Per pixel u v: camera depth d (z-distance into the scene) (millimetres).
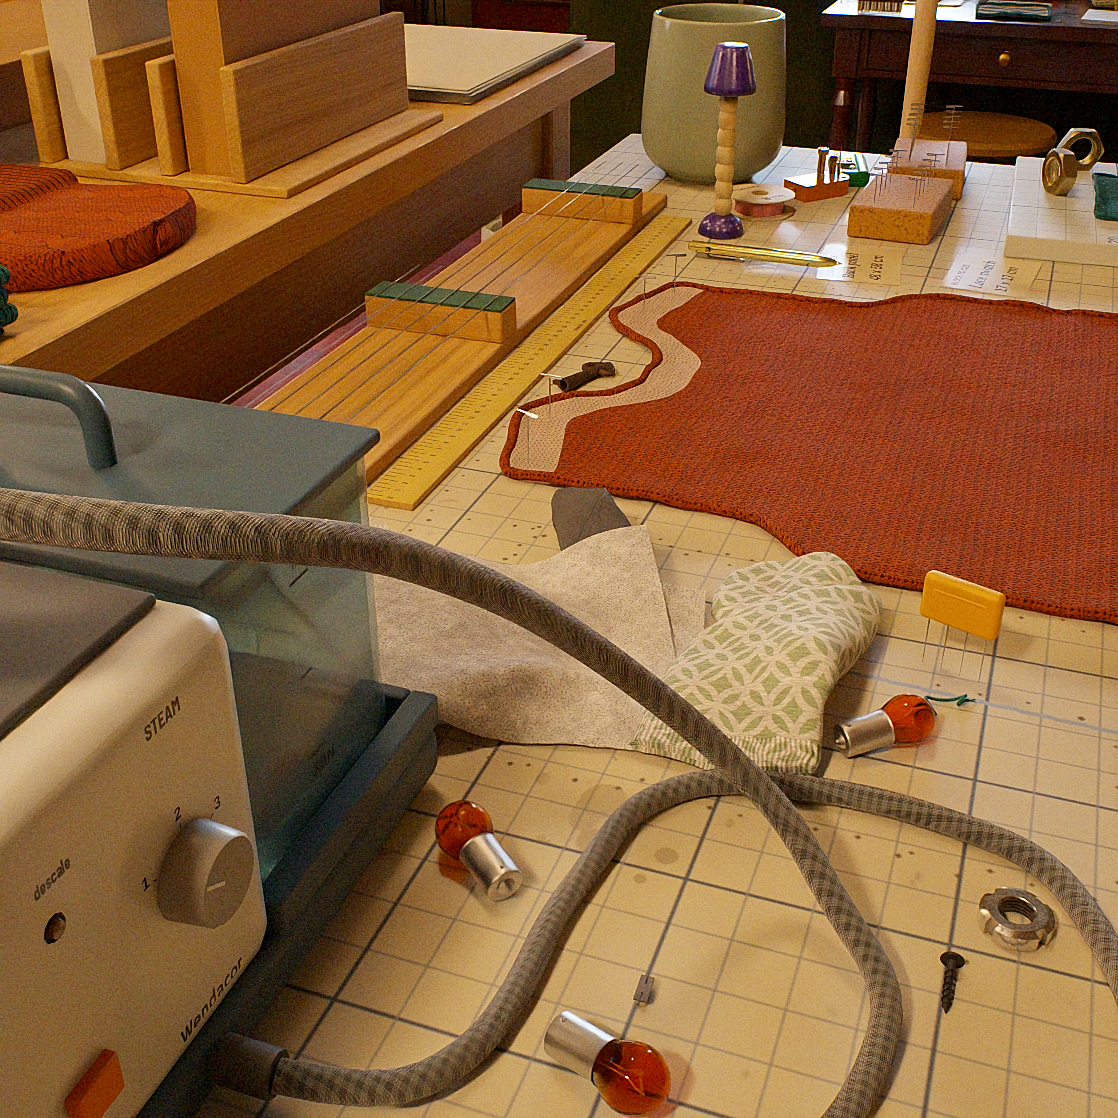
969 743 602
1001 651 665
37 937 331
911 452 845
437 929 504
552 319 1051
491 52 1447
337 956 493
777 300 1087
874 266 1179
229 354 1016
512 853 540
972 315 1059
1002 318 1054
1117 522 765
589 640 415
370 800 509
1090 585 710
